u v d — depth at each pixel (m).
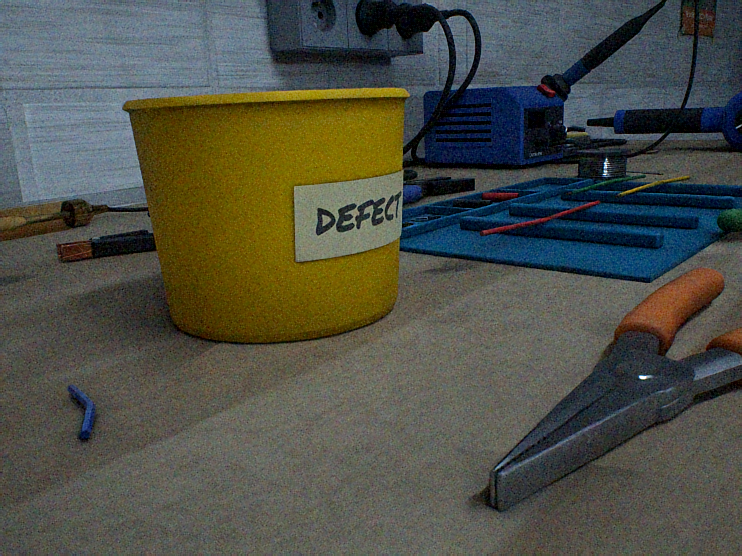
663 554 0.118
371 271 0.243
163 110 0.217
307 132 0.214
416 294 0.289
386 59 0.892
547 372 0.200
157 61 0.642
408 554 0.122
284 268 0.226
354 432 0.168
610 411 0.152
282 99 0.207
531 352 0.216
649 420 0.161
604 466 0.147
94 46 0.595
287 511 0.136
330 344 0.232
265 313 0.230
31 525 0.136
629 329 0.202
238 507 0.139
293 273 0.227
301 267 0.227
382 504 0.137
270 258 0.224
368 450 0.159
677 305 0.218
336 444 0.163
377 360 0.216
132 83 0.626
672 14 1.686
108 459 0.161
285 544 0.126
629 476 0.143
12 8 0.540
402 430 0.168
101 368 0.220
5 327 0.270
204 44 0.680
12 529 0.135
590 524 0.128
